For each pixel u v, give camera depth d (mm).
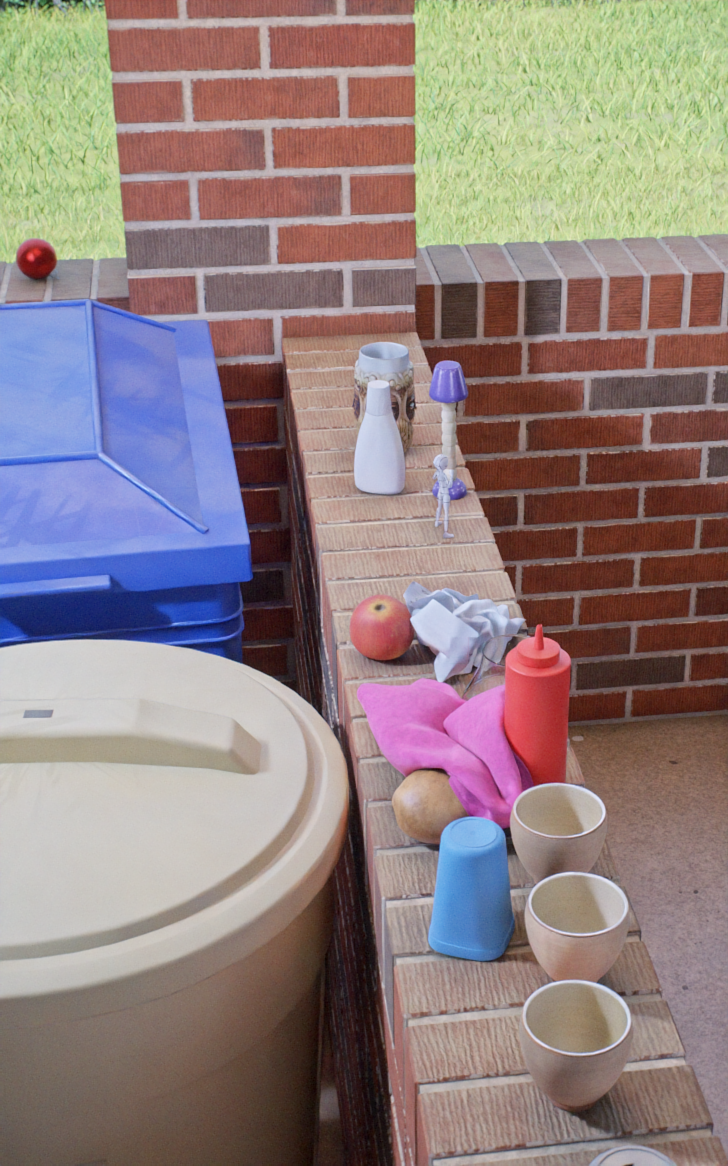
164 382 2240
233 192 2500
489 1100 1257
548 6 14141
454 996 1353
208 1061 1529
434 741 1540
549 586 3139
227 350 2609
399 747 1532
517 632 1853
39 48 12351
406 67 2459
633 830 3007
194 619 2010
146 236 2510
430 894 1464
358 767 1627
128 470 2005
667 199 7639
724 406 3030
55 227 7287
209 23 2390
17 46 12433
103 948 1431
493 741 1509
